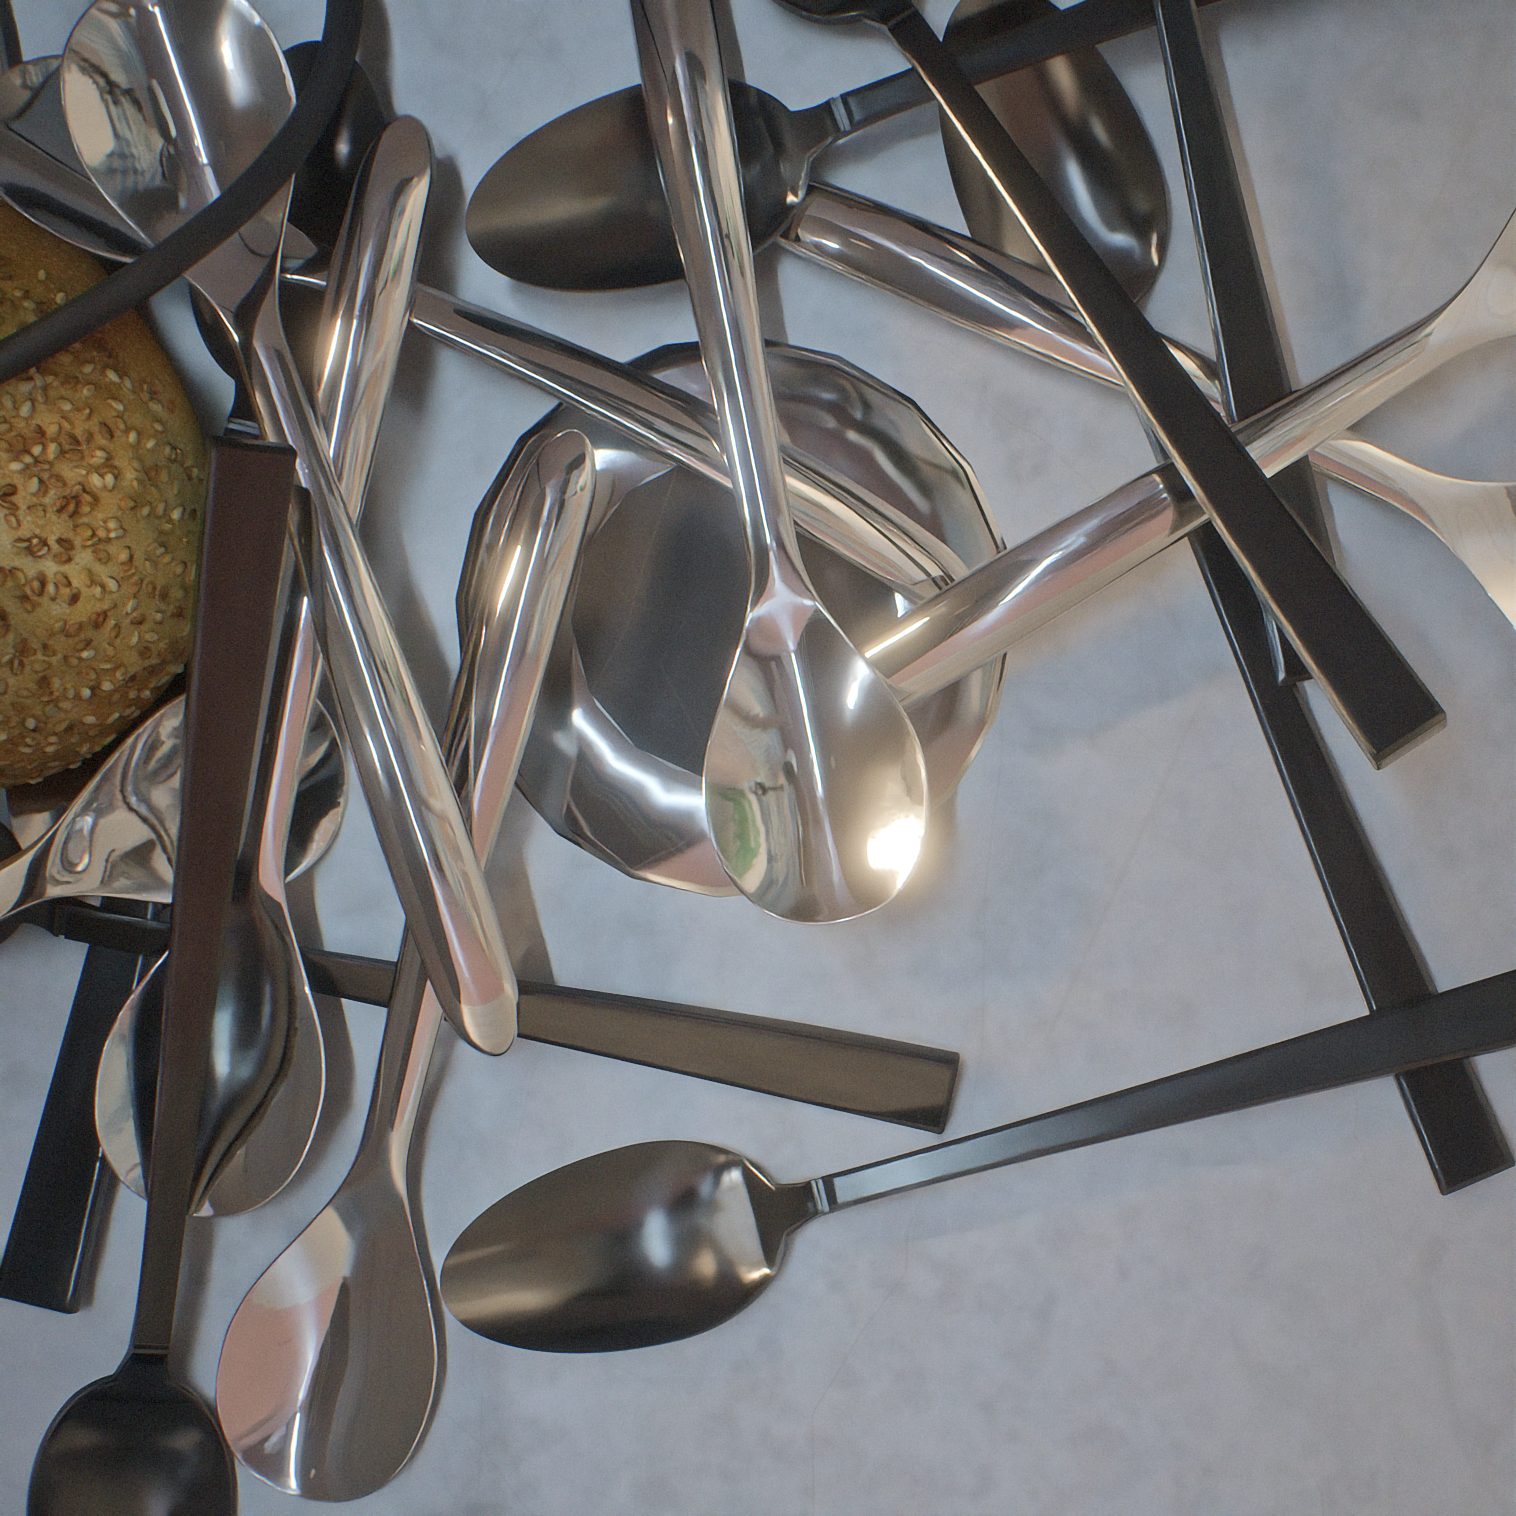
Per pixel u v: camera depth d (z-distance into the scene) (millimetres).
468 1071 572
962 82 554
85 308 530
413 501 572
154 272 534
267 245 552
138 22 552
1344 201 572
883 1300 572
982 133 552
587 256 560
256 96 553
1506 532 569
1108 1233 572
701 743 572
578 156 561
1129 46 572
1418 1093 567
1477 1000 562
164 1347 559
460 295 572
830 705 558
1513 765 572
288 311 570
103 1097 556
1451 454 572
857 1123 572
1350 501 572
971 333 572
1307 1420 572
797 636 558
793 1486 572
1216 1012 572
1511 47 572
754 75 572
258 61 552
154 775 557
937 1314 572
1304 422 555
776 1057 565
